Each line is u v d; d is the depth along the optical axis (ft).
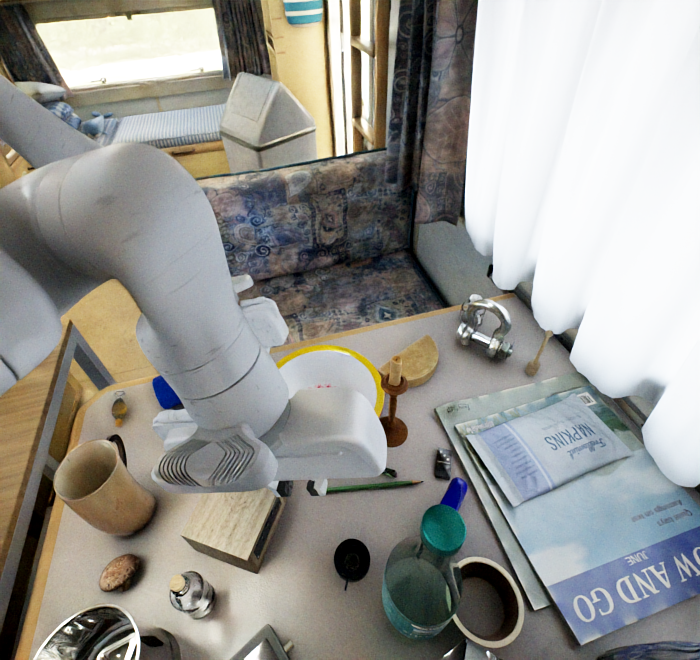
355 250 4.686
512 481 1.920
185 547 1.832
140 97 9.223
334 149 7.822
